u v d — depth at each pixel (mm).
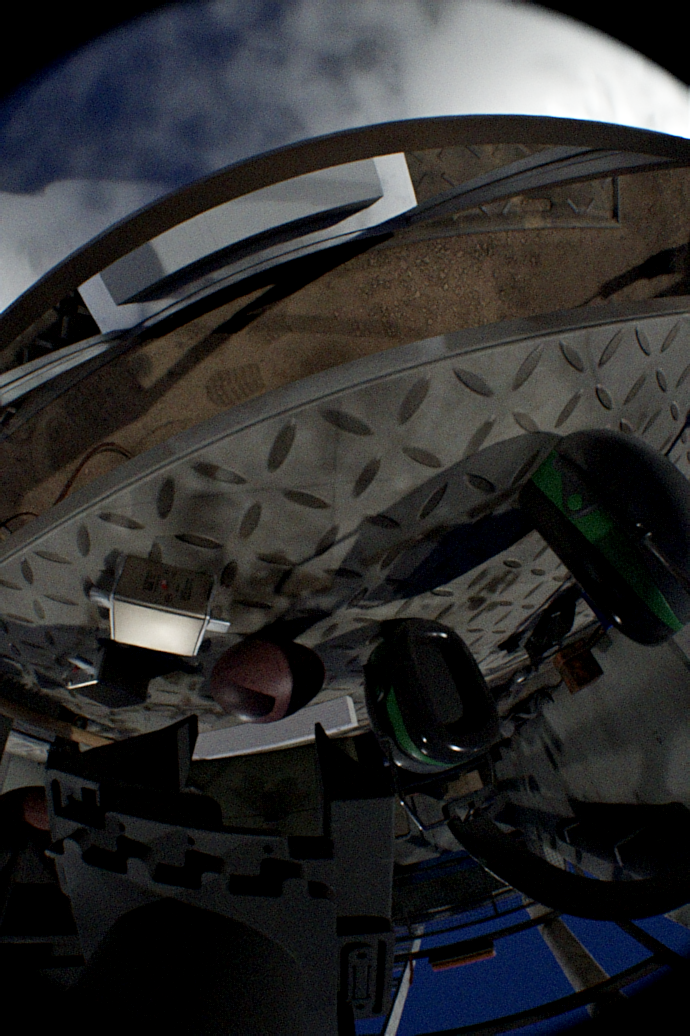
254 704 169
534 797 1036
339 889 66
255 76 55
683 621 87
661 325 115
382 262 717
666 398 149
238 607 191
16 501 887
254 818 376
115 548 144
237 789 415
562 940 789
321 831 89
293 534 162
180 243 428
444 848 1589
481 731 173
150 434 897
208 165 75
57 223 71
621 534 98
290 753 449
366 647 257
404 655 198
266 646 191
